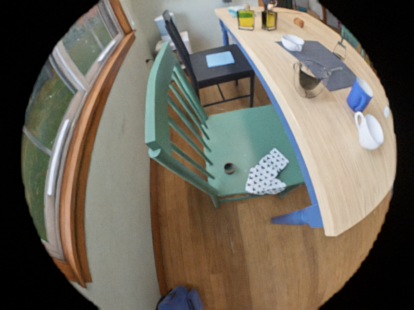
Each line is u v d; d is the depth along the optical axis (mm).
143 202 915
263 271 776
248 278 773
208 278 812
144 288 605
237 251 865
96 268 384
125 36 947
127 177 807
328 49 476
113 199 645
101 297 298
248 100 1354
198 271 842
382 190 212
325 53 460
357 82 259
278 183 568
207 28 1396
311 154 305
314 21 688
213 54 1023
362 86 278
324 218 266
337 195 255
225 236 920
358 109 280
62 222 331
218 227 952
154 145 242
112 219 597
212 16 1262
